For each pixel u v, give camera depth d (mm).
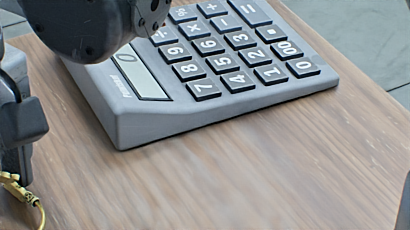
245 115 630
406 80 1921
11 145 432
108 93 587
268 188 574
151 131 595
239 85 621
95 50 373
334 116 631
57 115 625
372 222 553
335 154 600
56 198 563
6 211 554
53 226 545
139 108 582
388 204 565
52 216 551
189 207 560
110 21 359
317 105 640
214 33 679
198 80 622
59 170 583
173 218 552
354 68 675
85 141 605
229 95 618
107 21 360
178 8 695
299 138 612
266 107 637
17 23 2056
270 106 638
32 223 546
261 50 659
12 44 689
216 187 574
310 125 623
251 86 624
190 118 604
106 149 599
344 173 586
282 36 676
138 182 576
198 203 562
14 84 426
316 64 658
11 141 428
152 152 598
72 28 373
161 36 661
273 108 636
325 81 645
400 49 2008
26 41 693
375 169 590
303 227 548
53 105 634
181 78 624
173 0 742
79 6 363
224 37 672
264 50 659
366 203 565
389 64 1964
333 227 549
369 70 1946
